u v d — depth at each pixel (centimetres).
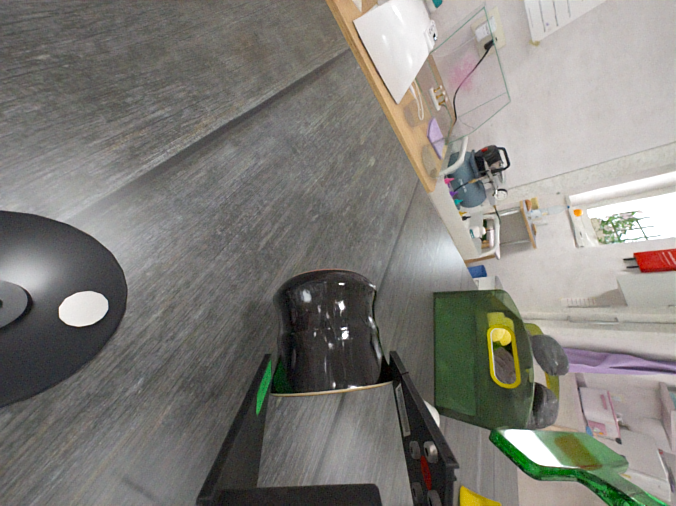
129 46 18.7
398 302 39.6
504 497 57.6
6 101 13.9
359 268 33.9
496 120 98.3
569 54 78.9
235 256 21.6
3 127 13.7
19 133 14.0
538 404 45.9
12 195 13.5
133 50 18.8
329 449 25.2
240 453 9.6
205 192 20.7
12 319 10.9
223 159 22.4
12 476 12.0
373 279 35.8
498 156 86.0
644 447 188.2
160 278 17.5
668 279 175.9
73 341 13.1
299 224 27.5
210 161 21.5
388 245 40.5
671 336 131.7
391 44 51.3
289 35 31.9
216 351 19.2
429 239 53.1
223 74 24.0
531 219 276.3
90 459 13.8
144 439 15.5
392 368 14.6
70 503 13.1
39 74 15.0
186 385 17.5
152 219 17.7
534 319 174.0
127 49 18.5
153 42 19.9
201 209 20.3
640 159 88.3
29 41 15.0
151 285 17.0
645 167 89.3
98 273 14.2
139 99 18.5
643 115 81.5
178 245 18.6
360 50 51.8
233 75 24.8
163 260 17.8
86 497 13.5
